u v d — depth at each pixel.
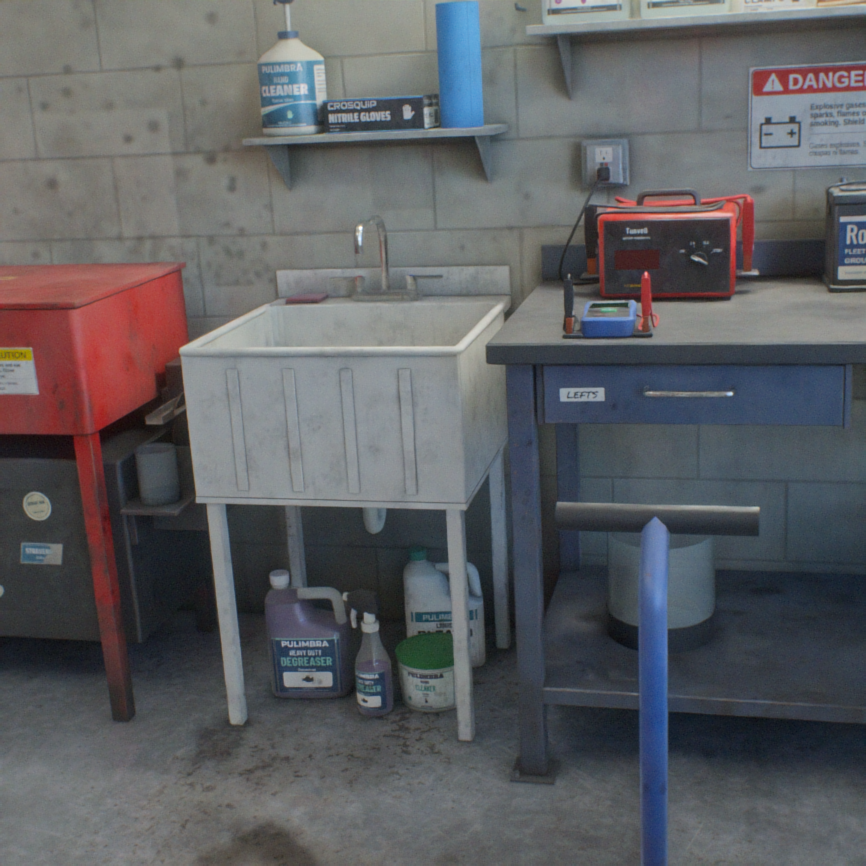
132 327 2.812
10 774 2.648
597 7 2.609
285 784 2.552
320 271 3.064
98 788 2.576
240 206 3.077
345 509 3.241
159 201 3.122
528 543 2.385
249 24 2.947
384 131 2.795
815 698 2.370
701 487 3.009
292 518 3.131
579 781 2.504
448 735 2.706
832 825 2.315
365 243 3.031
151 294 2.901
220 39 2.973
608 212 2.551
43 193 3.188
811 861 2.215
